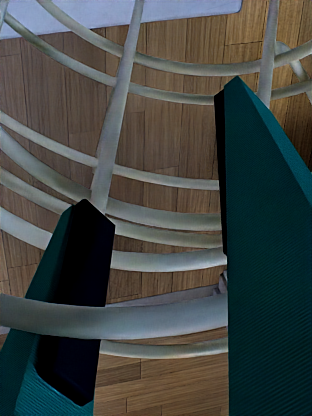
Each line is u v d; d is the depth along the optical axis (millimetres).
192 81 1420
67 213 107
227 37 1377
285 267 59
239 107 89
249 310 59
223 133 89
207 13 426
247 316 58
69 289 91
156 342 1901
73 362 84
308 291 55
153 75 1389
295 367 50
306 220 62
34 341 84
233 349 57
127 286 1738
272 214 66
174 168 1547
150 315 78
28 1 393
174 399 2089
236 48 1398
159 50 1358
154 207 1602
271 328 55
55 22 405
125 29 1312
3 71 1302
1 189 1465
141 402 2057
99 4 405
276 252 62
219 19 1348
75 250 97
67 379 82
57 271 95
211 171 1579
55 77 1337
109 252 104
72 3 400
